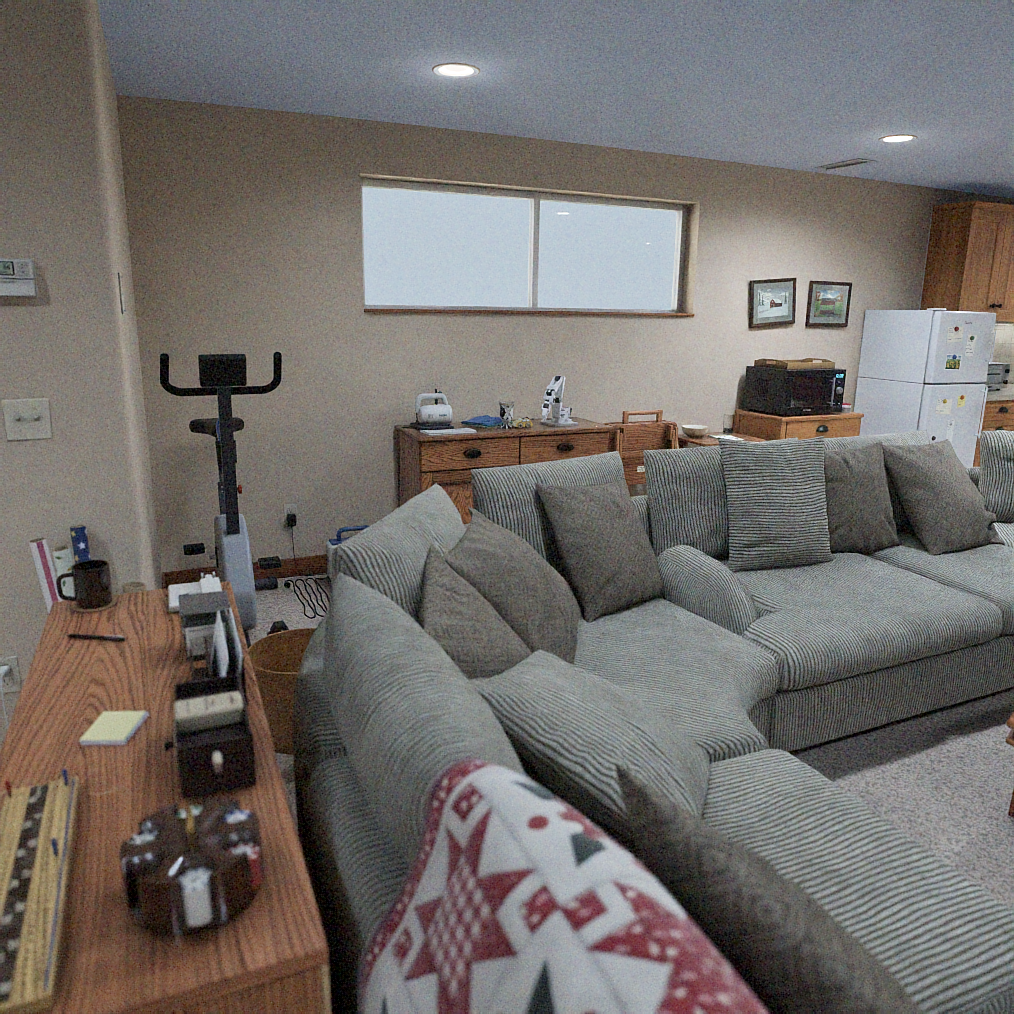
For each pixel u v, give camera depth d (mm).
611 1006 593
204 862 867
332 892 1061
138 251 3500
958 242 5259
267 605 3734
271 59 2856
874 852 1348
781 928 689
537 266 4439
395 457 4233
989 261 5326
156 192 3474
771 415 4811
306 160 3699
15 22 1891
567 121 3756
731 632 2327
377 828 1084
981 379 5112
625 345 4660
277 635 2689
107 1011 754
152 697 1380
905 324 5054
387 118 3739
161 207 3496
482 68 2948
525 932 686
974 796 2293
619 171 4379
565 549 2440
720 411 5068
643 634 2275
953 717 2755
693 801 1346
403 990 818
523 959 670
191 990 785
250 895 890
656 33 2545
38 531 2183
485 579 1943
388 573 1669
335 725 1366
